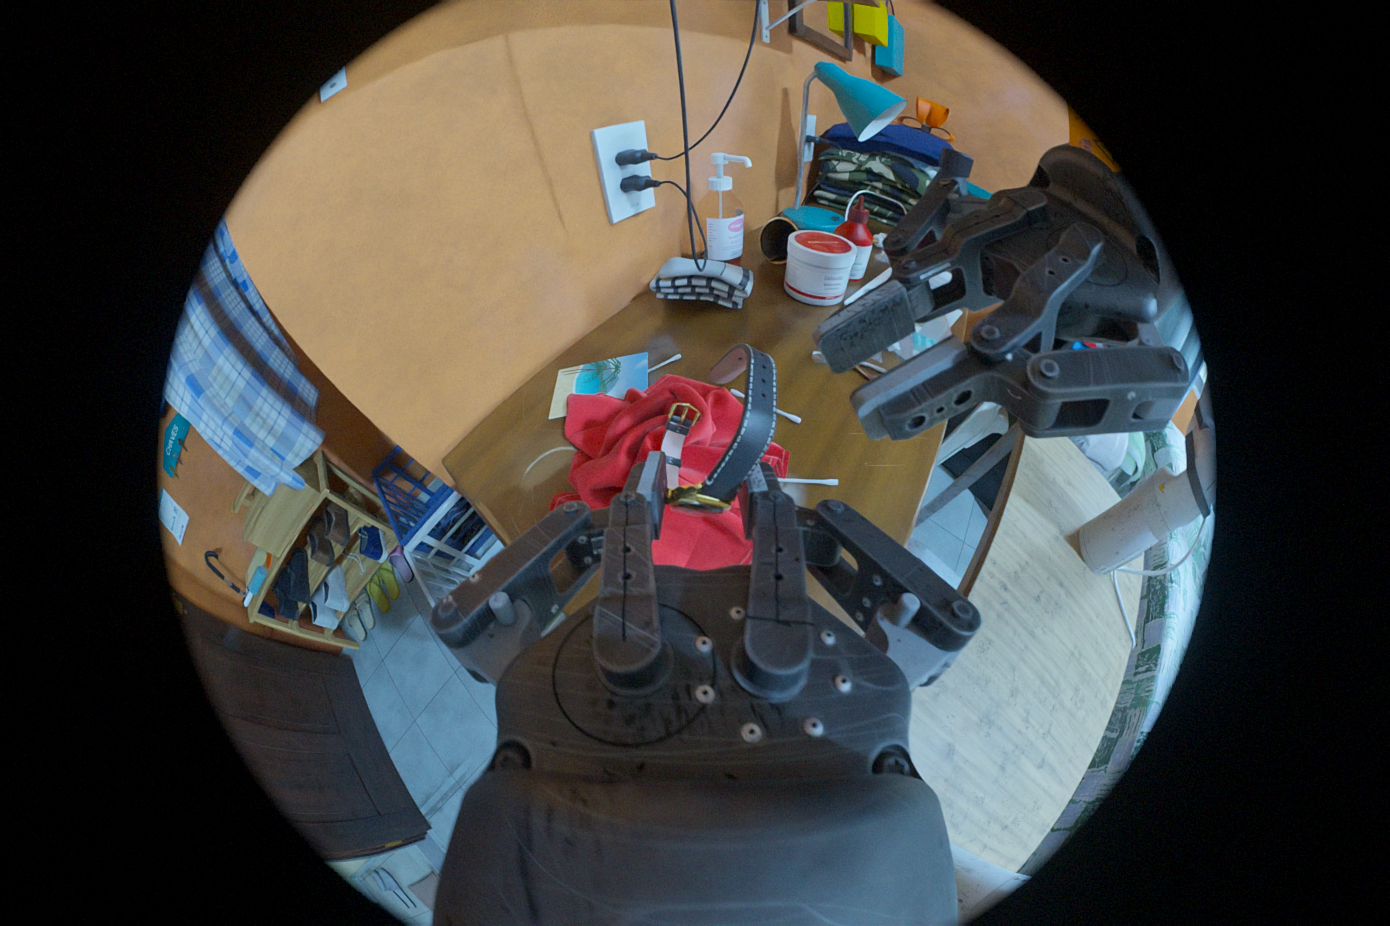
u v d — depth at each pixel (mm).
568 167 258
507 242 266
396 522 898
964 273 79
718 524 238
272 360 268
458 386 312
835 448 280
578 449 302
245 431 138
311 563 767
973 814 162
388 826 428
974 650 268
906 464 266
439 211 193
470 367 313
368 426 936
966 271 78
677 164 355
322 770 379
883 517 243
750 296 414
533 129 201
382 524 929
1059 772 138
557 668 55
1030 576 294
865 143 467
